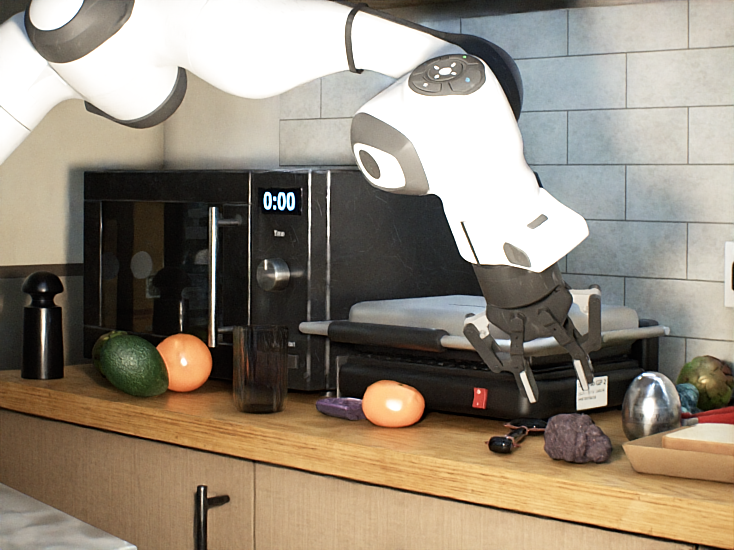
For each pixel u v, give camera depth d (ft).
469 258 4.813
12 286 8.878
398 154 4.742
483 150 4.596
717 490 4.692
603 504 4.781
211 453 6.250
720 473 4.800
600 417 6.200
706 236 6.784
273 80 5.318
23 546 5.535
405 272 6.968
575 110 7.295
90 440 6.843
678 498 4.587
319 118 8.531
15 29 5.710
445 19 7.937
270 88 5.346
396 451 5.415
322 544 5.792
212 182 7.037
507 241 4.655
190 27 5.342
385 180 4.863
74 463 6.932
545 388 5.876
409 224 6.981
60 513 6.108
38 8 5.412
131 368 6.569
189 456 6.350
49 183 9.038
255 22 5.238
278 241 6.723
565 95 7.336
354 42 5.301
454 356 6.126
